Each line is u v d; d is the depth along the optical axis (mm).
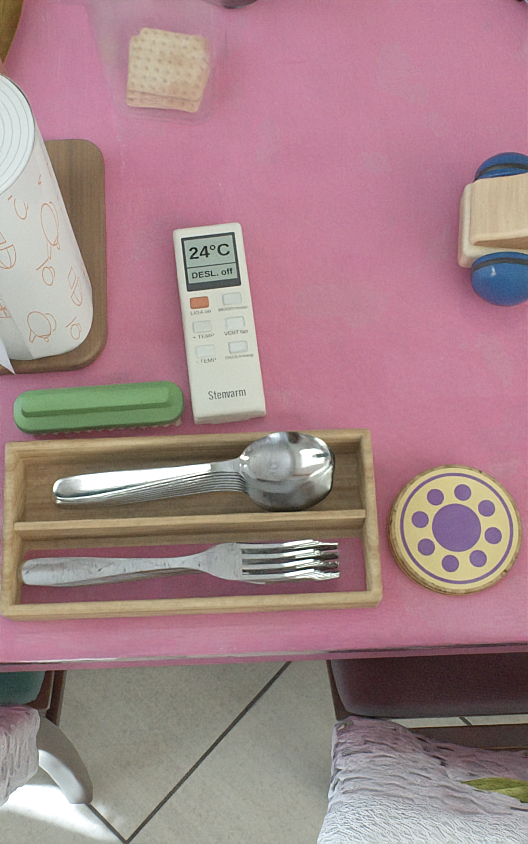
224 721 1482
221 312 803
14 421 783
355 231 845
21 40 901
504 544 748
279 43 897
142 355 816
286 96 882
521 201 777
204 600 716
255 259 839
